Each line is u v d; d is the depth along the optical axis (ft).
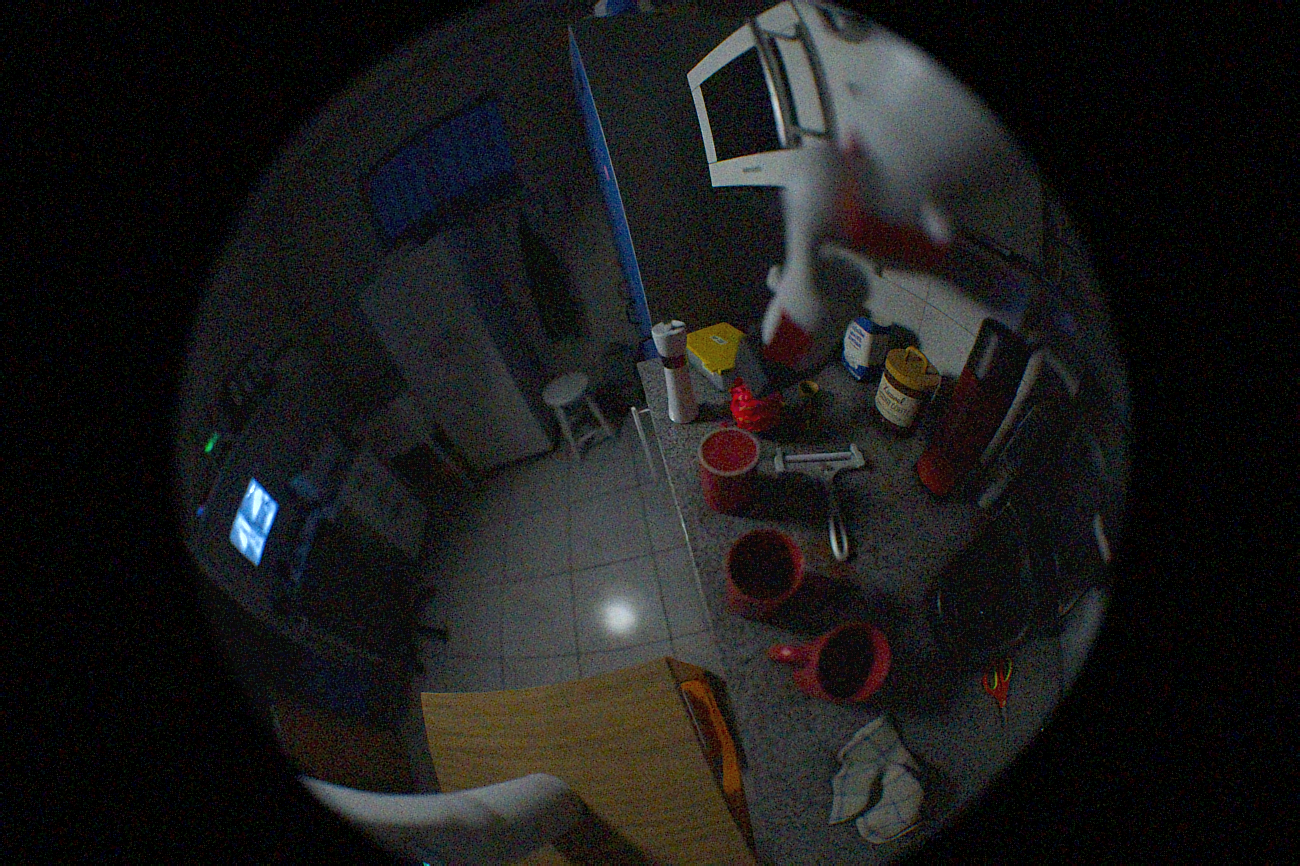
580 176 3.721
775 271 0.874
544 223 4.237
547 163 3.392
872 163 0.245
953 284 0.364
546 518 5.247
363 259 3.319
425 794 1.462
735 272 2.051
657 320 2.264
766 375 0.938
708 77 0.620
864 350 1.634
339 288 3.428
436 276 3.225
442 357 4.052
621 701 0.883
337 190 1.799
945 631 0.648
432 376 4.351
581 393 5.140
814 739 0.649
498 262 4.538
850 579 1.049
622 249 2.789
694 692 2.628
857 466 1.373
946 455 0.971
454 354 4.207
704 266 1.990
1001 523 0.723
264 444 2.302
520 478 6.062
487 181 8.184
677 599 3.887
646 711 0.844
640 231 1.734
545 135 2.955
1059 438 0.346
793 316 0.690
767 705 0.807
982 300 0.300
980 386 0.694
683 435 1.812
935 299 1.183
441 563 4.930
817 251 0.437
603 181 2.269
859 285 0.534
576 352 6.335
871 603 0.948
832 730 0.650
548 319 5.275
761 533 1.004
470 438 5.498
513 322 5.346
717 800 0.531
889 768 0.369
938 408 1.475
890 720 0.574
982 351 0.631
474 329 4.020
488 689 3.210
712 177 1.251
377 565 2.980
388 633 3.873
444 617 4.117
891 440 1.447
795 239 0.449
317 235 2.222
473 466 6.682
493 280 4.585
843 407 1.697
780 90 0.341
